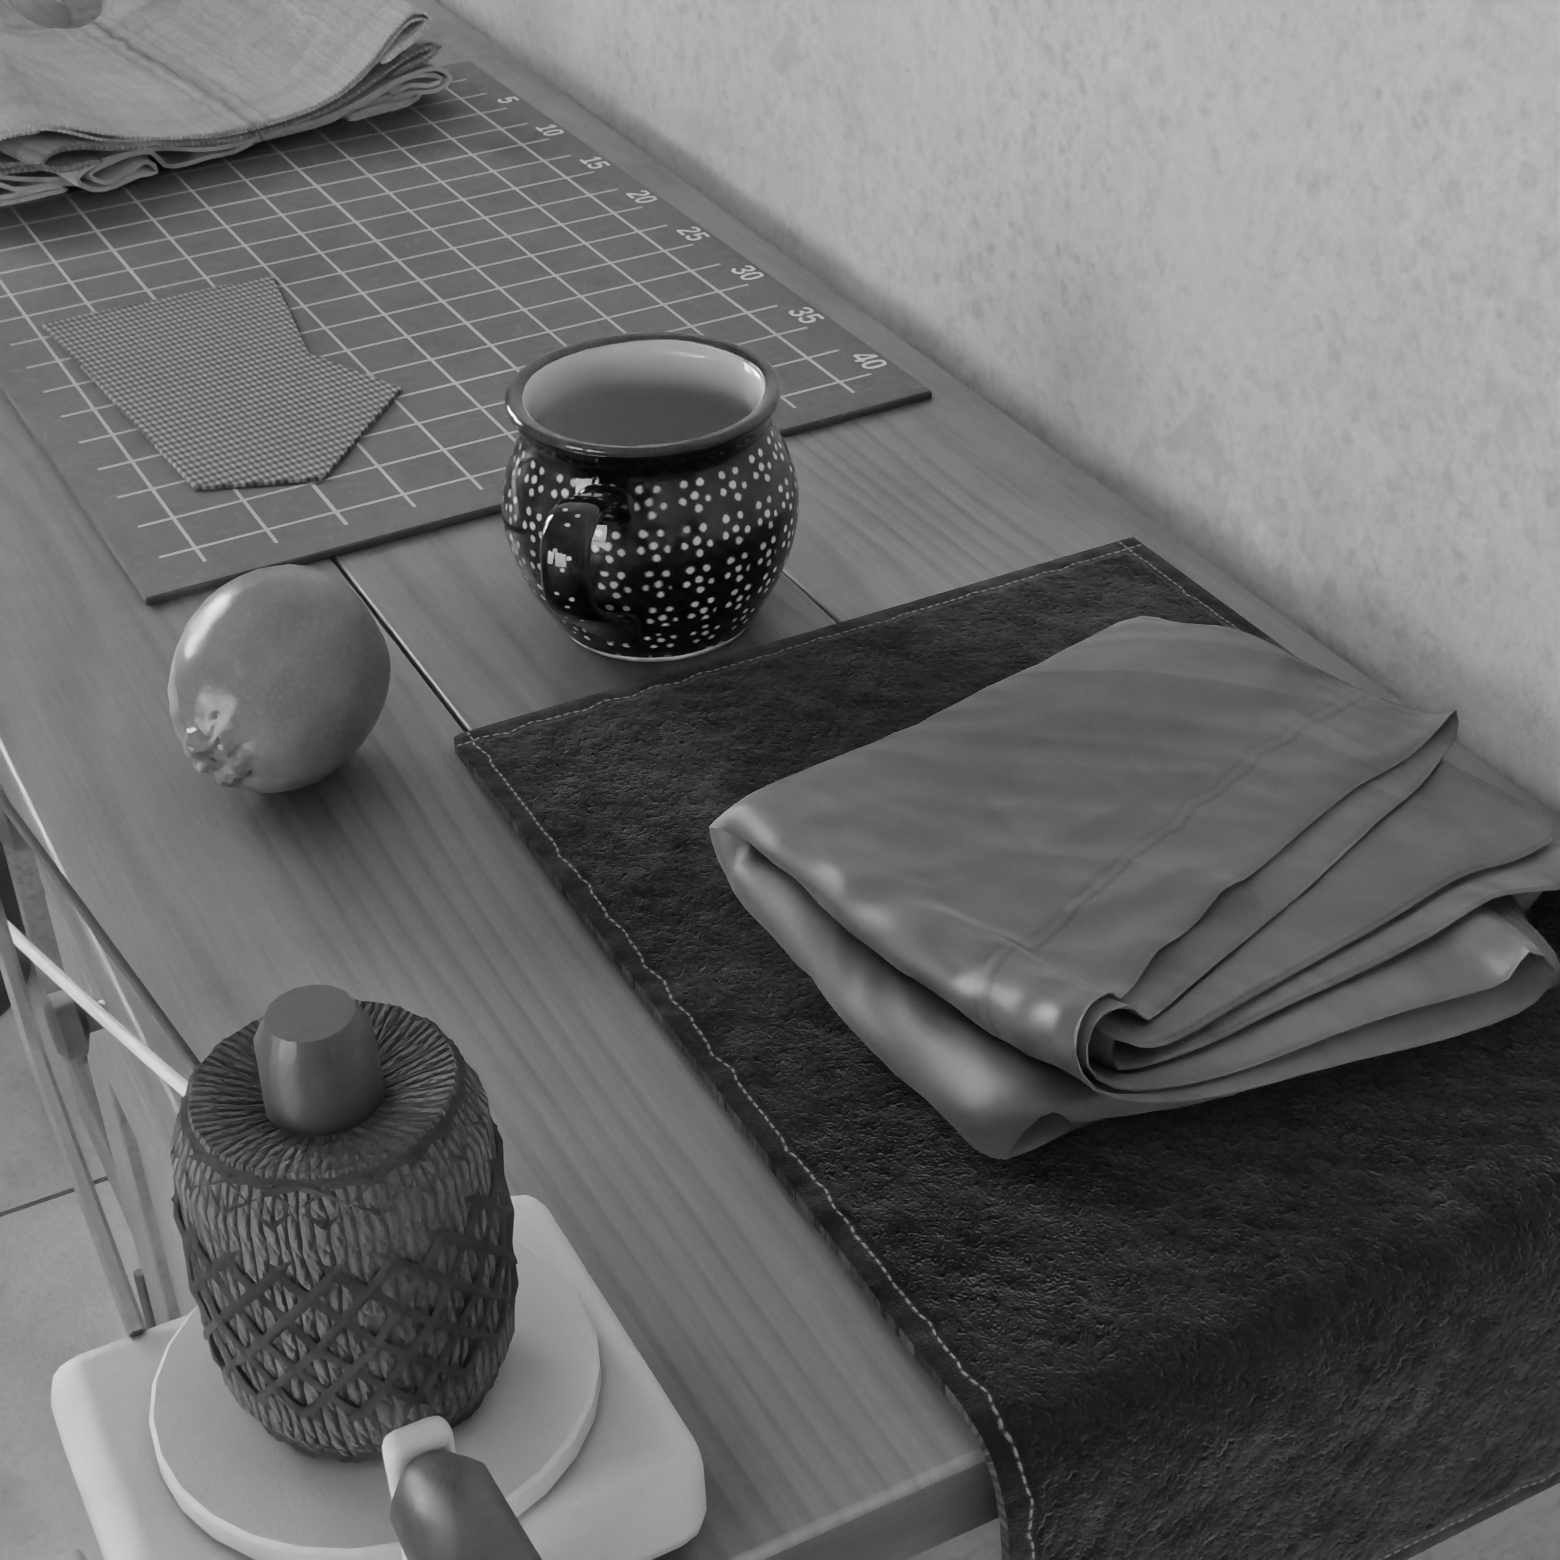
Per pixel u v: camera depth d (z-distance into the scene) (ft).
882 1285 1.795
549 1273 1.662
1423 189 2.291
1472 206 2.239
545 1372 1.590
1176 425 2.778
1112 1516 1.727
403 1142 1.406
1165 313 2.732
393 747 2.412
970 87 2.961
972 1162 1.899
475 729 2.413
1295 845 2.141
